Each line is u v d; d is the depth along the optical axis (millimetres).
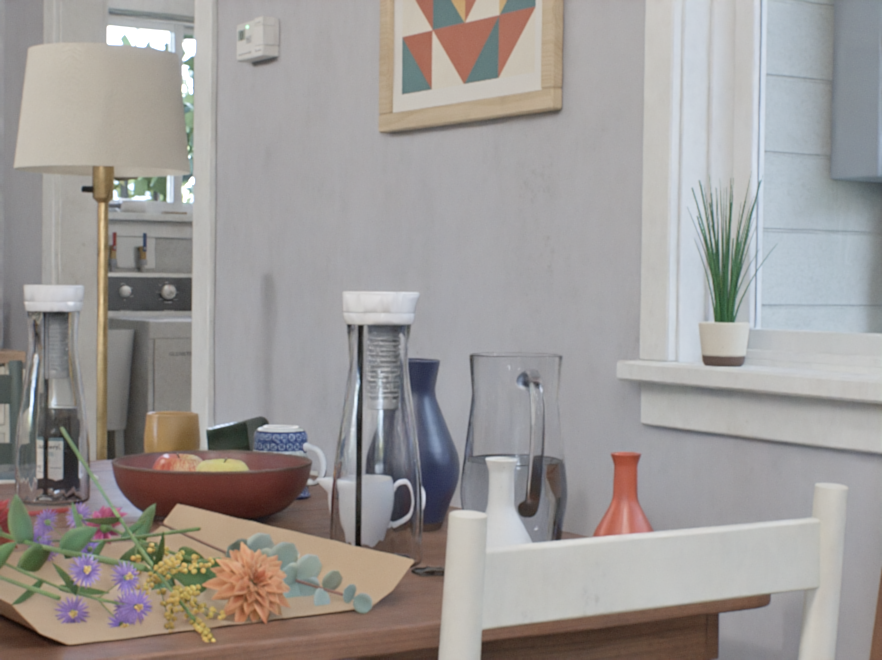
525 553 1154
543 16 2531
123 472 2071
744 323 2188
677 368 2237
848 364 2097
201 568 1572
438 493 2036
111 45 3105
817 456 2081
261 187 3404
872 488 2004
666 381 2257
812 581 1307
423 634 1507
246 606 1488
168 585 1498
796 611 2114
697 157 2308
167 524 1946
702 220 2175
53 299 2234
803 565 1301
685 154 2296
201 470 2085
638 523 1731
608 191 2435
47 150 3101
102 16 4471
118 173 3414
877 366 2056
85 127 3087
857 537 2025
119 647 1388
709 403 2230
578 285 2497
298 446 2332
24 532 1751
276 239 3347
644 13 2362
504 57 2641
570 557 1176
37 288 2234
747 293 2306
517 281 2633
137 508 2102
